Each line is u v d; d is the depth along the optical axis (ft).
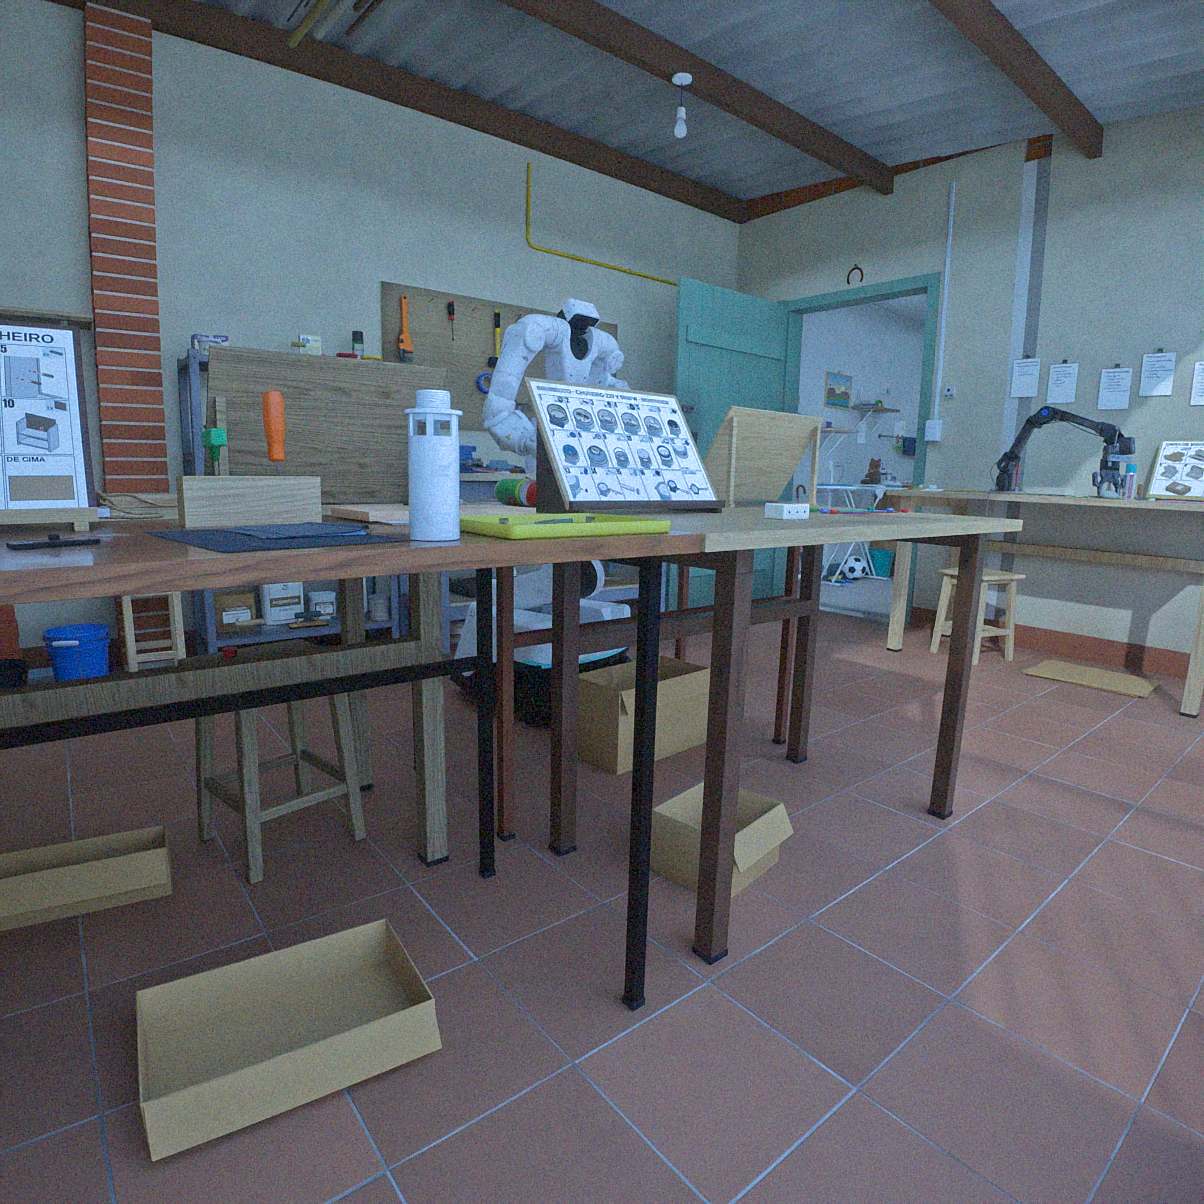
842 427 19.177
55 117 8.513
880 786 6.686
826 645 12.452
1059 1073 3.310
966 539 5.654
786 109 11.287
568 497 4.507
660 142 13.268
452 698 9.065
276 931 4.336
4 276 8.497
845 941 4.383
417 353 12.131
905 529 4.534
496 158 12.490
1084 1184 2.719
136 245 9.052
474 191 12.338
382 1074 3.293
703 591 15.243
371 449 4.678
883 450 22.059
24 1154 2.716
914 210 13.252
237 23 9.398
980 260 12.410
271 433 3.369
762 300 15.014
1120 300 10.771
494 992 3.887
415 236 11.816
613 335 14.704
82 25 8.485
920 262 13.287
